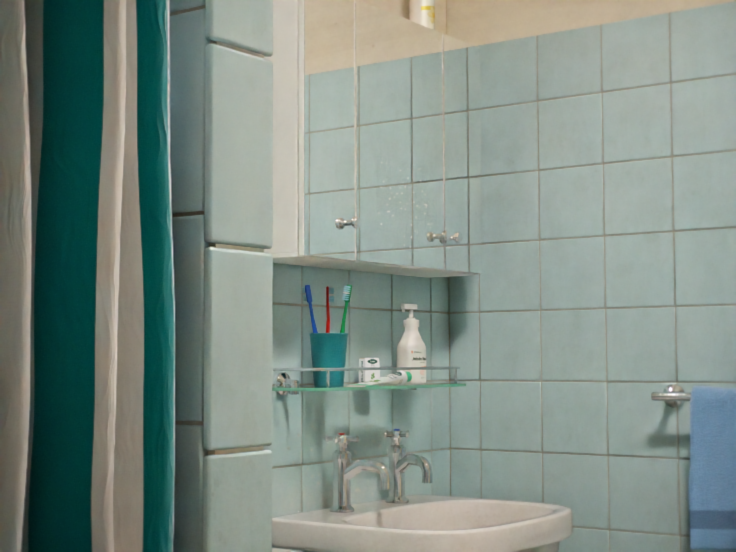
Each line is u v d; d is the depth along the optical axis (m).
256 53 0.968
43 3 0.841
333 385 2.358
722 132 2.520
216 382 0.911
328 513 2.375
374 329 2.631
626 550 2.590
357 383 2.577
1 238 0.768
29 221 0.770
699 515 2.413
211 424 0.905
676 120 2.578
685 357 2.539
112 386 0.817
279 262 2.358
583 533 2.649
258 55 0.970
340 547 2.200
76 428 0.812
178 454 0.921
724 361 2.492
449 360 2.869
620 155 2.646
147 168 0.883
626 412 2.607
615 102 2.660
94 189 0.821
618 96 2.657
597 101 2.684
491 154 2.830
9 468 0.755
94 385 0.813
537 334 2.737
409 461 2.520
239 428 0.929
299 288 2.434
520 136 2.789
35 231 0.828
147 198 0.883
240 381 0.932
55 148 0.828
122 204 0.882
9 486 0.754
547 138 2.749
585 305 2.675
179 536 0.916
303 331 2.439
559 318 2.709
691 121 2.560
